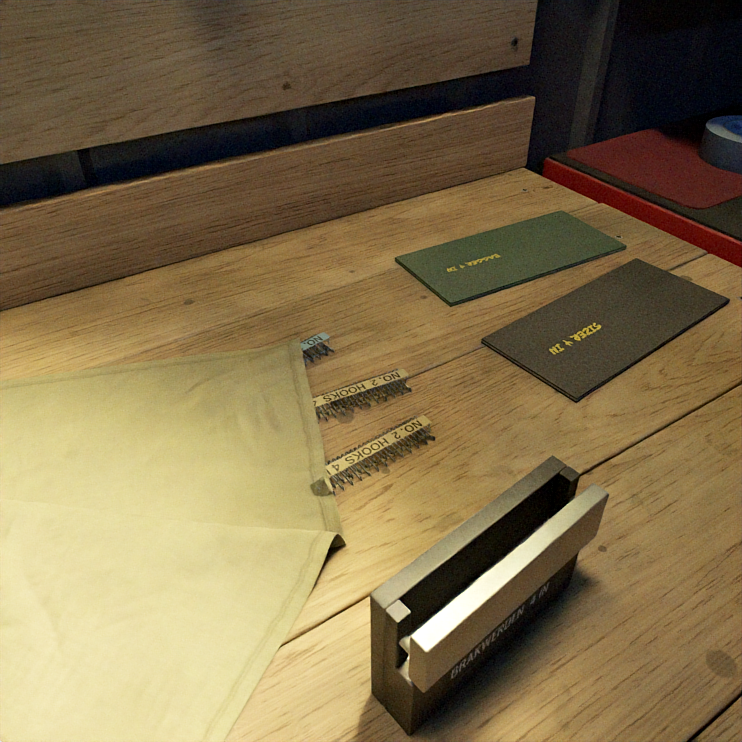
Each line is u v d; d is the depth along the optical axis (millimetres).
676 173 861
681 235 780
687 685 337
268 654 348
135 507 426
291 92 650
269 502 429
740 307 615
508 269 660
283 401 490
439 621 272
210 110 616
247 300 623
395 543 406
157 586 377
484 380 530
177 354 557
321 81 662
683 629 361
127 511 424
